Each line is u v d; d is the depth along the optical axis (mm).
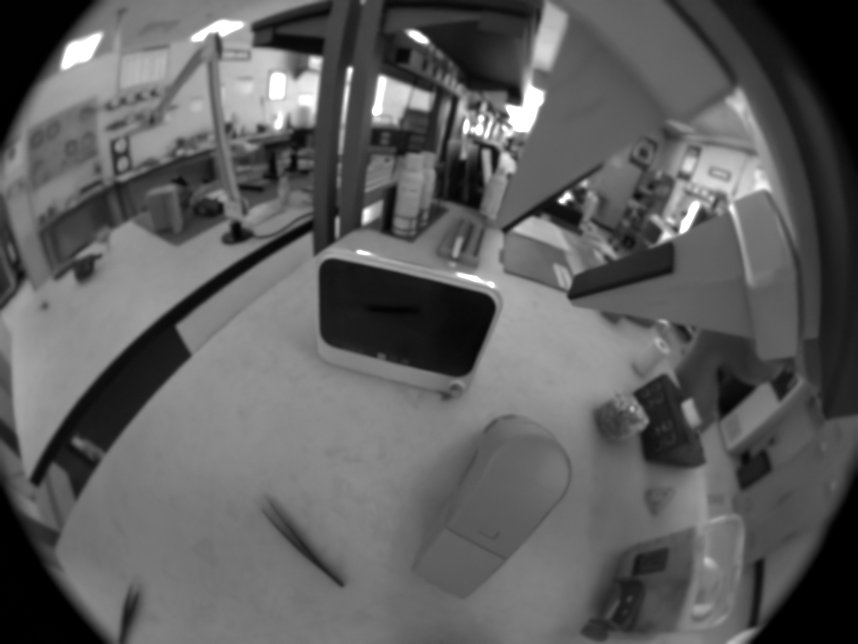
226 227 587
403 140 1606
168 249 472
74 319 237
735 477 927
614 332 546
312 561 166
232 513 180
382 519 220
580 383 407
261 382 305
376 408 317
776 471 495
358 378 345
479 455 206
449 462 281
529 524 147
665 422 298
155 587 73
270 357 336
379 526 214
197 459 206
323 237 711
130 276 374
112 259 396
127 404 363
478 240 743
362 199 647
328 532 198
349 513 218
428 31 459
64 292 260
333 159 587
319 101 478
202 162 2161
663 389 338
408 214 640
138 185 1482
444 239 716
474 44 504
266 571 148
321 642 107
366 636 123
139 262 414
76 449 160
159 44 738
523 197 50
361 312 296
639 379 439
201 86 1561
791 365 120
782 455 593
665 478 273
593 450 312
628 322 597
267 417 273
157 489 158
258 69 2091
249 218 641
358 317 300
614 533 216
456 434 310
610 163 4230
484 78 929
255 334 359
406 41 614
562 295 618
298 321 397
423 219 736
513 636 129
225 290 1531
